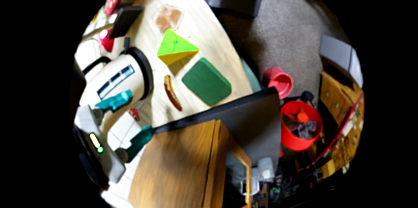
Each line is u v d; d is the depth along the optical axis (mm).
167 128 370
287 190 2836
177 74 220
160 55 125
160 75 225
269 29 700
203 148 231
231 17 692
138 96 201
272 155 466
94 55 135
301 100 1153
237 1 427
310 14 333
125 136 302
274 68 900
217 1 444
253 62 966
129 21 98
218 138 234
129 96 95
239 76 210
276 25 647
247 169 403
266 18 626
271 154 455
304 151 2098
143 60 179
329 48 390
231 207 281
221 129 274
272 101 239
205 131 278
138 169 260
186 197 129
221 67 202
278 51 829
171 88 234
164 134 381
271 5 498
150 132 108
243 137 349
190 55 190
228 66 199
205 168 182
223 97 210
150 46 175
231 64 196
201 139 260
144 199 123
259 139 353
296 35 638
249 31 762
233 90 233
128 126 338
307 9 303
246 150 419
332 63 463
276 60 899
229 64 196
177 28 151
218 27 150
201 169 183
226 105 290
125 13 62
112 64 111
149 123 374
